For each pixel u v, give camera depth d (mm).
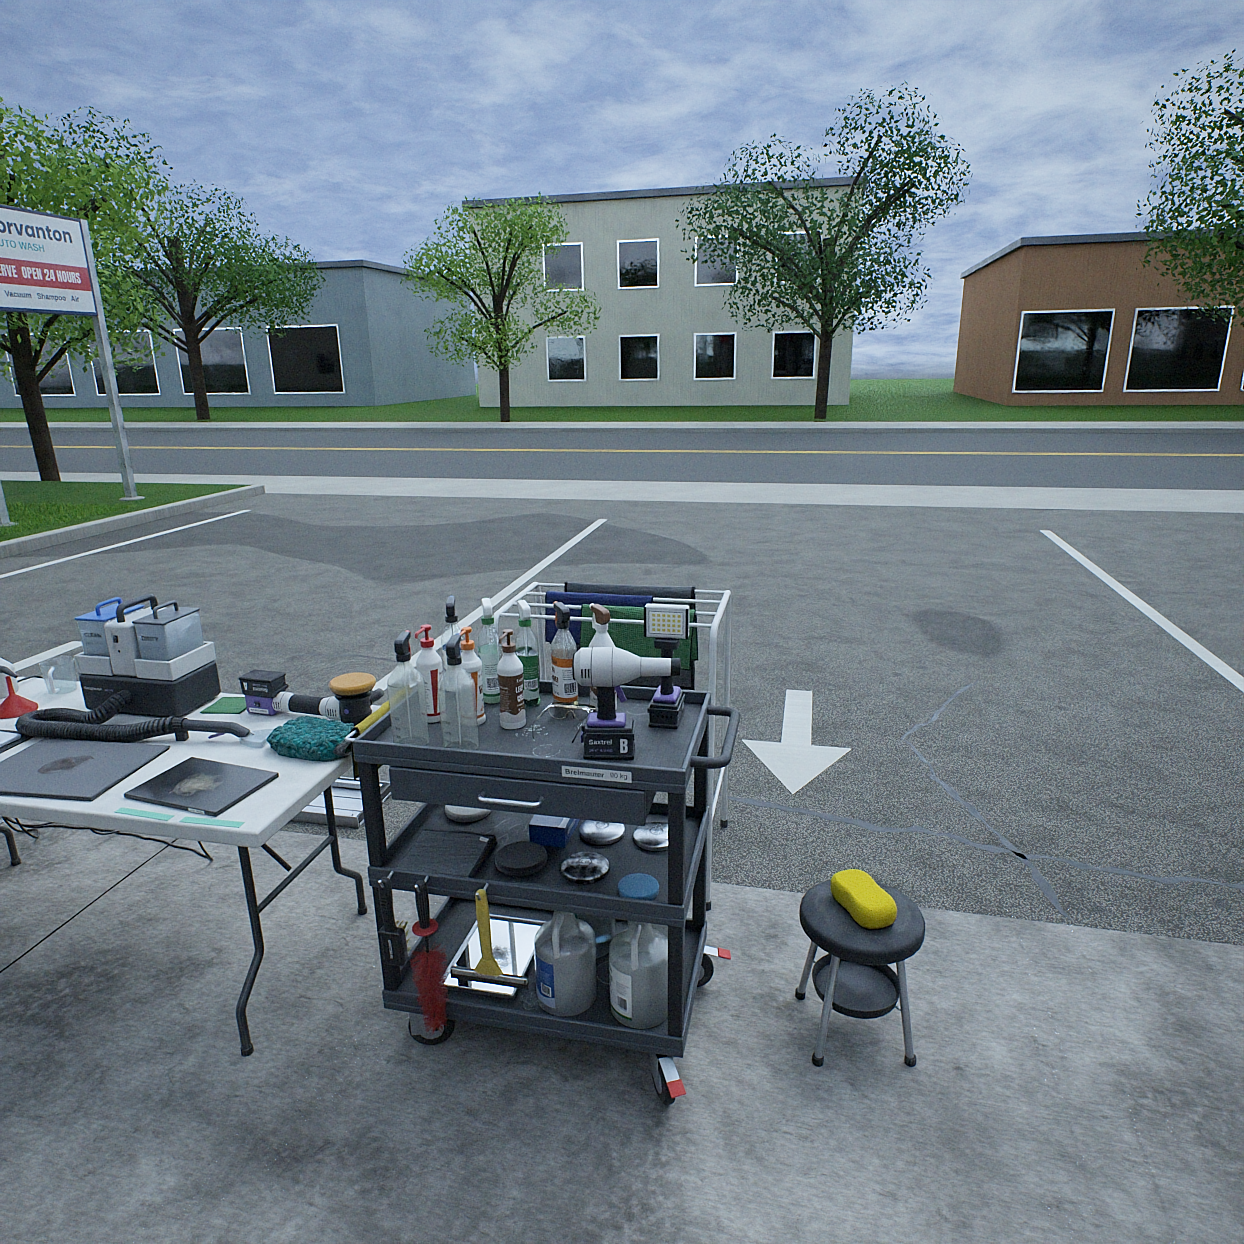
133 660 2578
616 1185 1903
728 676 3137
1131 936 2684
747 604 6369
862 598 6474
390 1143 2015
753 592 6692
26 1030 2380
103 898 2967
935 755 3919
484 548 8441
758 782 3698
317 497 11880
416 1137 2030
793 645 5446
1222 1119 2041
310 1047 2303
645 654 2842
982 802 3501
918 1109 2082
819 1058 2211
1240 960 2570
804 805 3502
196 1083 2194
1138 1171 1915
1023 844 3197
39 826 3428
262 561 8045
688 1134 2025
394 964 2118
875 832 3294
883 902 2146
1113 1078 2161
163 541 9051
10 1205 1882
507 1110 2099
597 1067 2222
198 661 2665
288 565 7865
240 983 2547
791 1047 2275
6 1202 1889
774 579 7072
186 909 2899
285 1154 1992
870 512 10019
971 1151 1970
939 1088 2140
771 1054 2254
